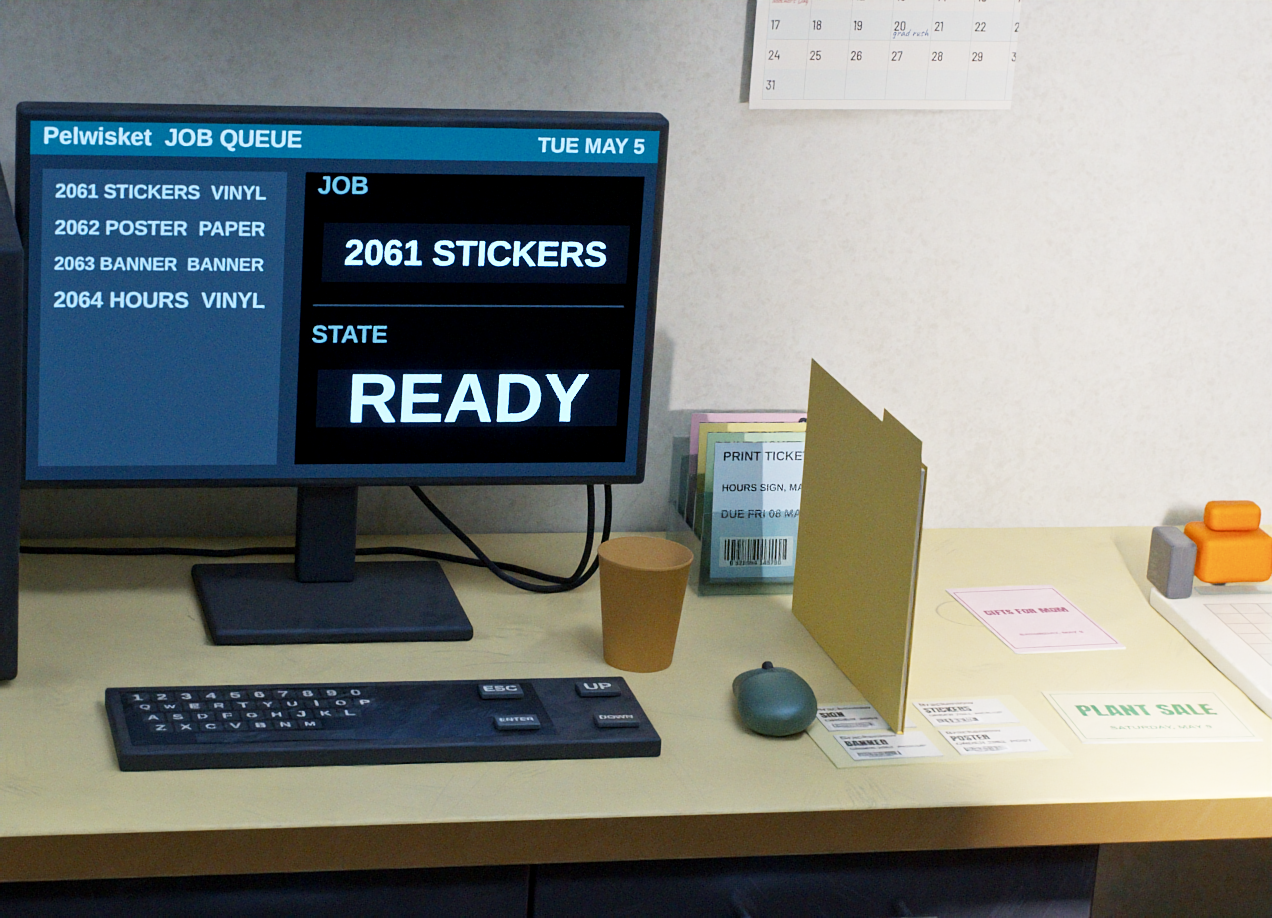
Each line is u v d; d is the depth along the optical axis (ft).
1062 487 10.809
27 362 9.235
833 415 9.502
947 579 10.267
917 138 10.342
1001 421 10.692
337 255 9.336
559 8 9.970
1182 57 10.455
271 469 9.483
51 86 9.708
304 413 9.455
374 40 9.876
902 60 10.229
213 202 9.216
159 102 9.791
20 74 9.678
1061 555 10.551
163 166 9.155
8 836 8.098
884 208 10.387
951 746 8.984
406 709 8.851
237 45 9.791
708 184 10.237
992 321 10.581
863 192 10.356
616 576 9.273
